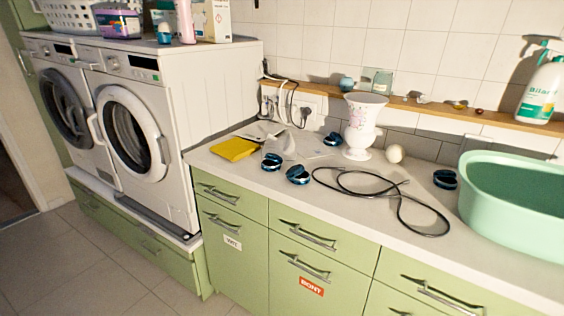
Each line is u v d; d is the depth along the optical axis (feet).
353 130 3.230
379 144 3.658
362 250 2.504
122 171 4.682
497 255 2.036
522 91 2.969
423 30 3.240
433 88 3.420
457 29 3.060
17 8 4.689
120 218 5.135
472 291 2.069
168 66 3.024
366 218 2.372
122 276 5.132
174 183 3.844
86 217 6.570
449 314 2.289
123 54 3.236
